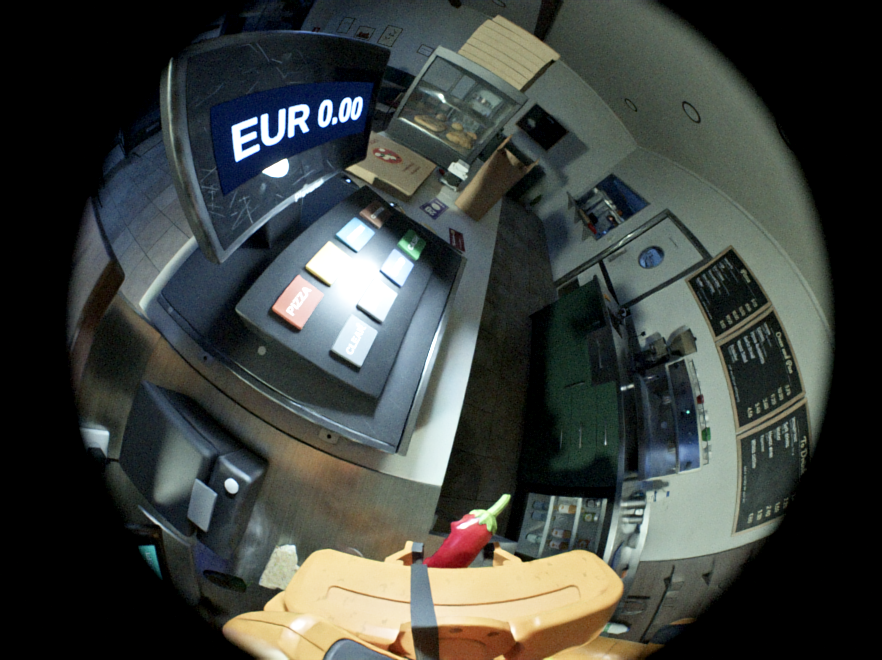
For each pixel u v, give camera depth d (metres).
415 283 0.337
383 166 0.558
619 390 1.070
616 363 1.178
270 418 0.240
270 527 0.156
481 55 0.437
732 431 0.474
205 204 0.073
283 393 0.195
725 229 0.826
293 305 0.196
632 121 1.664
